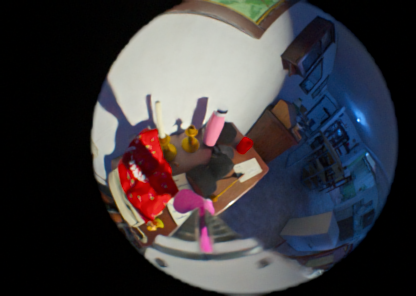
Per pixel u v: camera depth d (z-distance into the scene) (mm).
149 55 76
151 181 194
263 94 641
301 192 1646
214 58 236
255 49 275
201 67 240
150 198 160
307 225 729
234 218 876
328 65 744
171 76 193
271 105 826
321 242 405
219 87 374
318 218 699
